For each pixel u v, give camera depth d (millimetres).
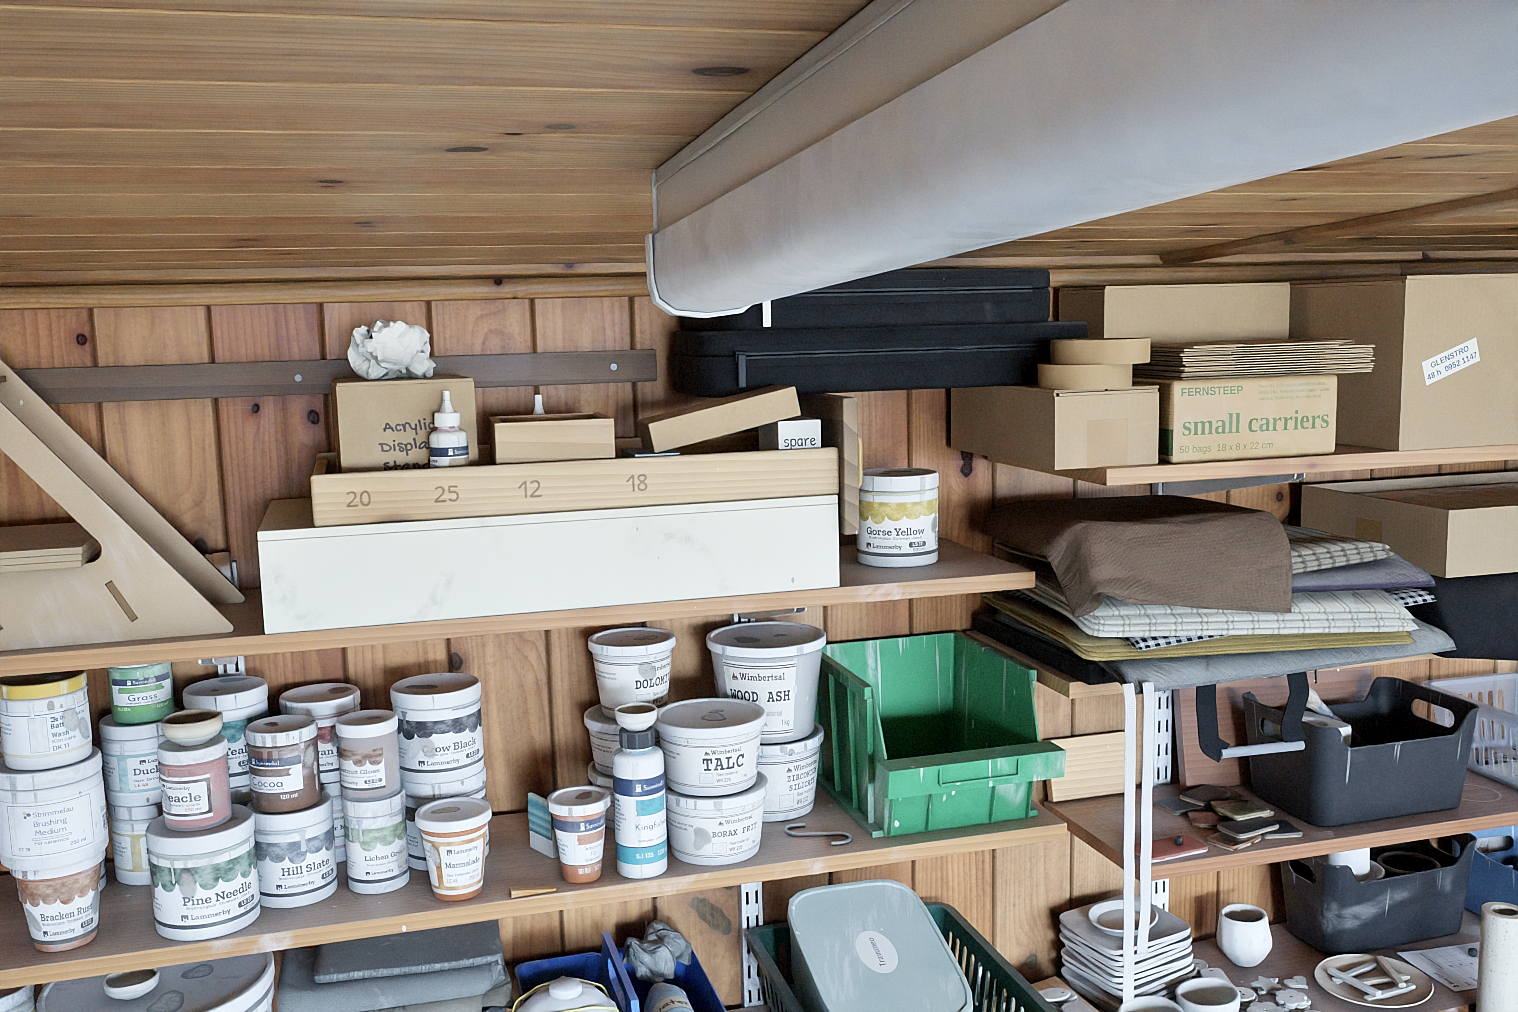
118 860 1416
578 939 1655
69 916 1263
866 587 1417
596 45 566
